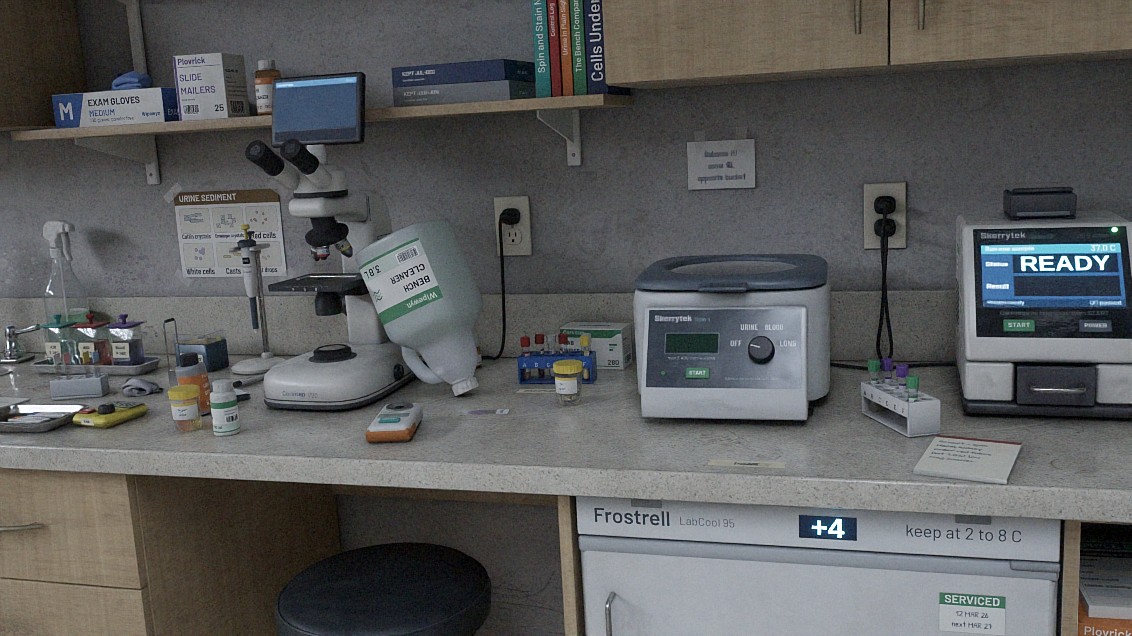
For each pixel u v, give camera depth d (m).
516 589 2.127
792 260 1.687
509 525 2.105
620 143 1.902
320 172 1.662
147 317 2.233
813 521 1.300
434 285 1.665
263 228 2.136
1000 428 1.412
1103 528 1.771
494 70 1.724
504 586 2.133
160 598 1.649
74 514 1.616
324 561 1.706
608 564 1.389
